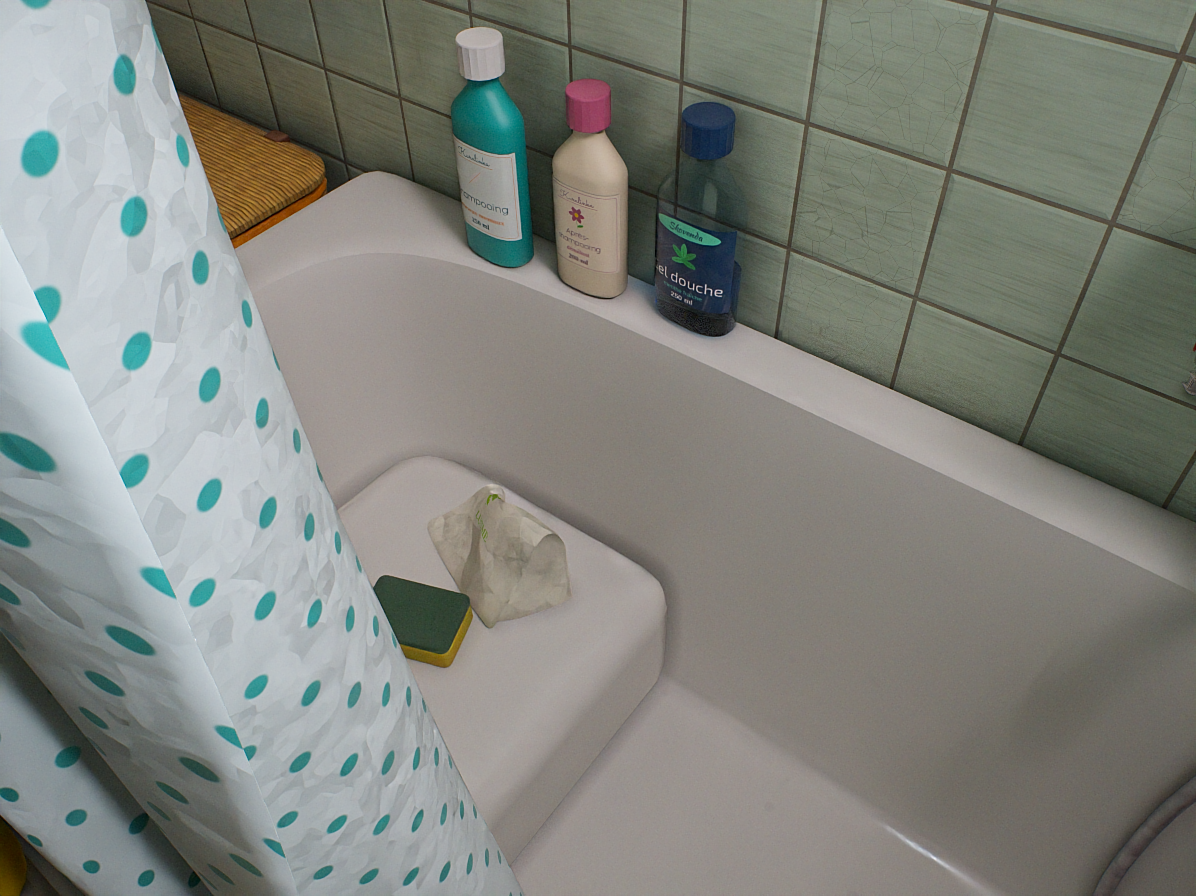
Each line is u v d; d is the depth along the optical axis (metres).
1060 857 0.888
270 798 0.338
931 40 0.622
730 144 0.738
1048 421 0.737
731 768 1.047
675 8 0.721
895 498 0.787
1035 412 0.740
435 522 1.038
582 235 0.846
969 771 0.910
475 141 0.838
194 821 0.244
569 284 0.897
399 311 0.991
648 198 0.850
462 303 0.964
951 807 0.945
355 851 0.390
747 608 0.984
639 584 0.993
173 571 0.256
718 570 0.981
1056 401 0.723
